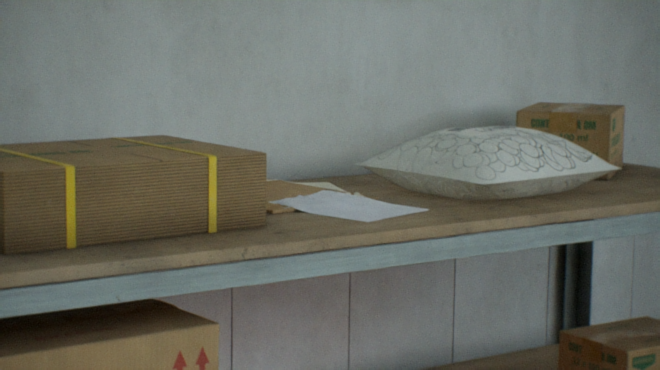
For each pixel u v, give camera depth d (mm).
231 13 2226
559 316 2753
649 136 2843
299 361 2390
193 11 2185
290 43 2300
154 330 1692
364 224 1864
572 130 2357
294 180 2305
